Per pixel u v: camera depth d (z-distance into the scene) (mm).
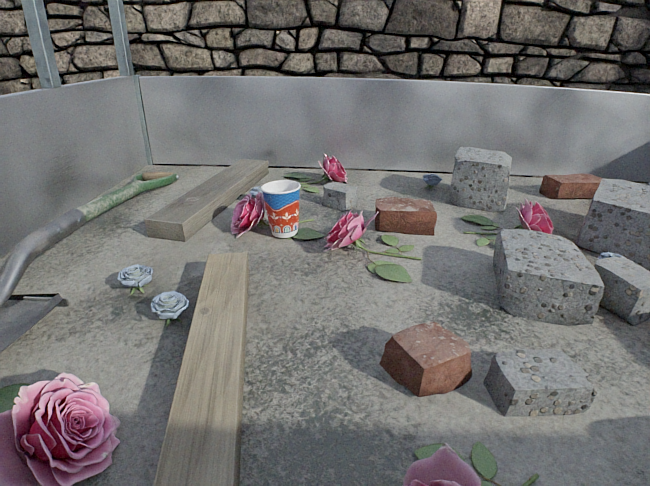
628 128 1298
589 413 475
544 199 1186
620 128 1300
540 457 422
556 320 633
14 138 820
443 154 1379
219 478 352
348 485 395
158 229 884
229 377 465
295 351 574
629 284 619
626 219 805
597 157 1351
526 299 640
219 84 1306
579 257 671
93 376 518
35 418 388
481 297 706
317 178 1322
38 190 902
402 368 509
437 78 2606
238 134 1381
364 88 1291
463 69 2521
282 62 2627
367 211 1066
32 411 389
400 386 517
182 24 2481
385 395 503
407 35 2506
